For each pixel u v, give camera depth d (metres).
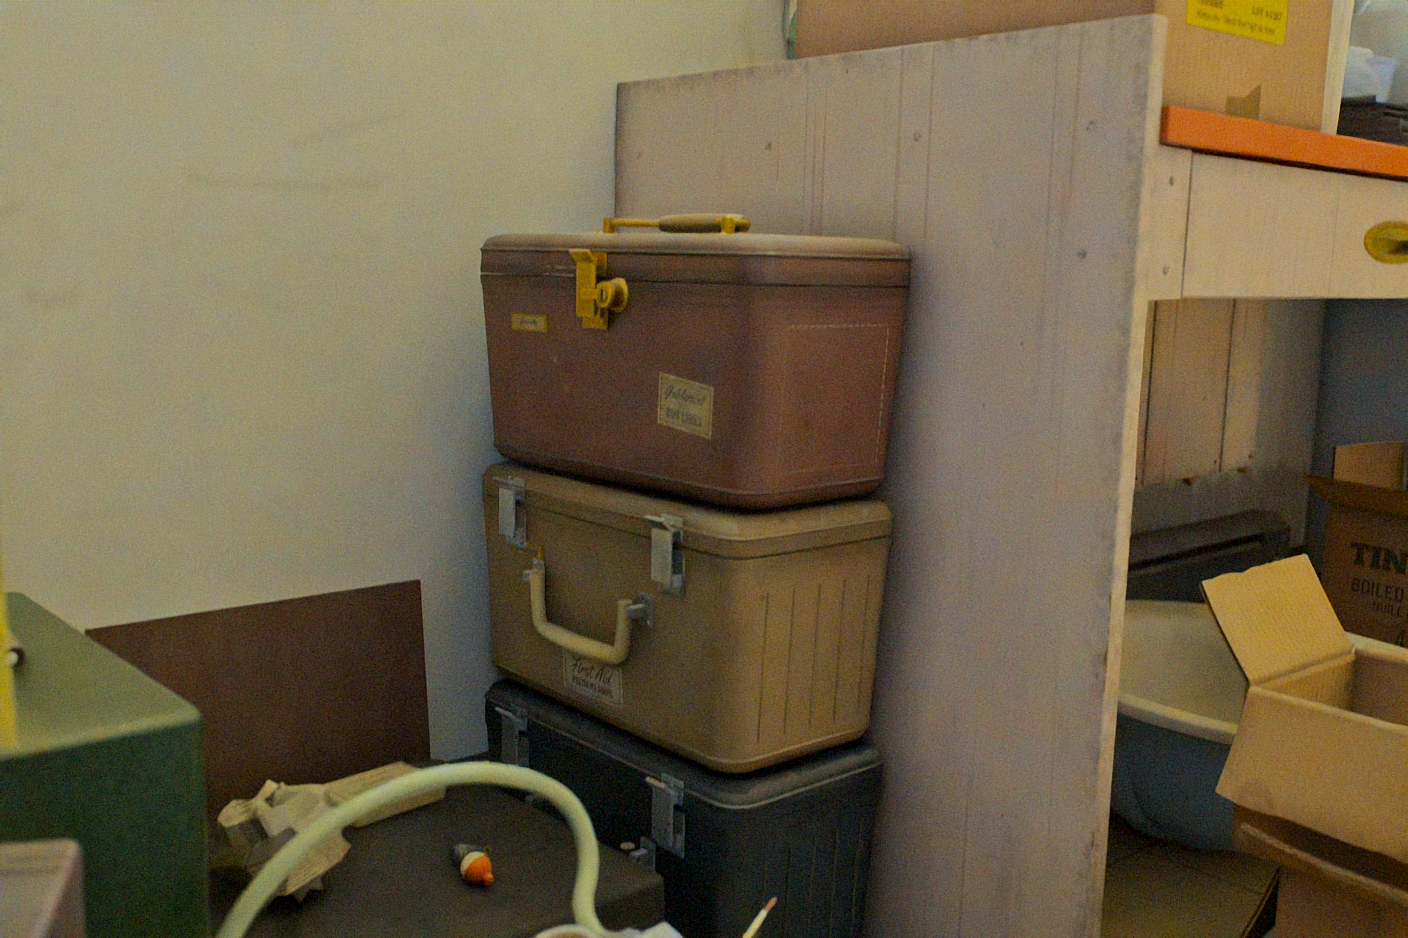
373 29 1.204
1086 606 1.018
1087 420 1.004
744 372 0.999
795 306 1.005
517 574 1.241
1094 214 0.987
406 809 1.152
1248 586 1.104
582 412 1.146
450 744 1.355
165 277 1.113
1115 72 0.965
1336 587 1.956
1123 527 0.999
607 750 1.155
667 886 1.113
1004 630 1.075
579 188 1.371
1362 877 0.895
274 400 1.188
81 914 0.641
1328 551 1.964
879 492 1.162
